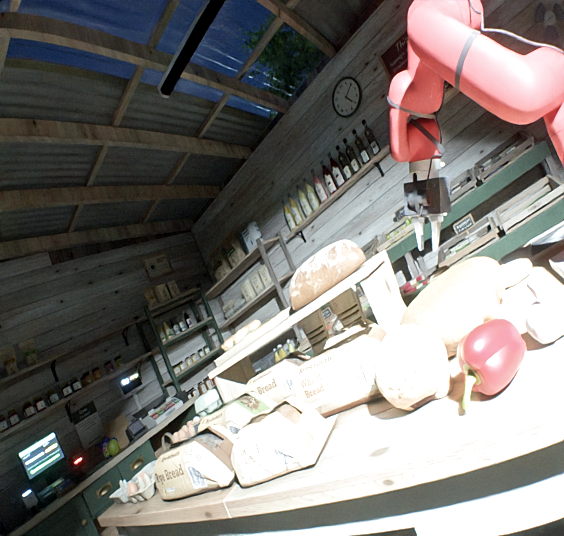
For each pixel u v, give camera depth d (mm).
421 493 447
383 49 2544
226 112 2899
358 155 2830
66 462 2297
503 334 374
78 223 2982
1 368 2164
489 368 365
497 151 2177
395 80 697
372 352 601
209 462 713
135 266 3393
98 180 2655
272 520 637
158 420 2440
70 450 2350
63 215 2745
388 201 2766
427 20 496
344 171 2799
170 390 3201
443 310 527
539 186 1825
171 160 3058
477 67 446
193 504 712
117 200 2776
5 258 2427
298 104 3043
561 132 446
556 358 358
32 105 1721
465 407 384
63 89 1796
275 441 559
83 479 1928
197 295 3887
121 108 2130
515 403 346
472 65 452
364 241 2949
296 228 3117
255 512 583
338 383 643
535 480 358
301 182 3183
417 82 670
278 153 3262
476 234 2055
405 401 467
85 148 2297
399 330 491
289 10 2192
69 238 2897
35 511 1710
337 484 465
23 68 1503
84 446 2433
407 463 397
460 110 2335
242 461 599
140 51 1786
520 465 366
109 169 2623
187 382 3376
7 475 1949
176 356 3388
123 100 2087
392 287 876
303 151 3109
